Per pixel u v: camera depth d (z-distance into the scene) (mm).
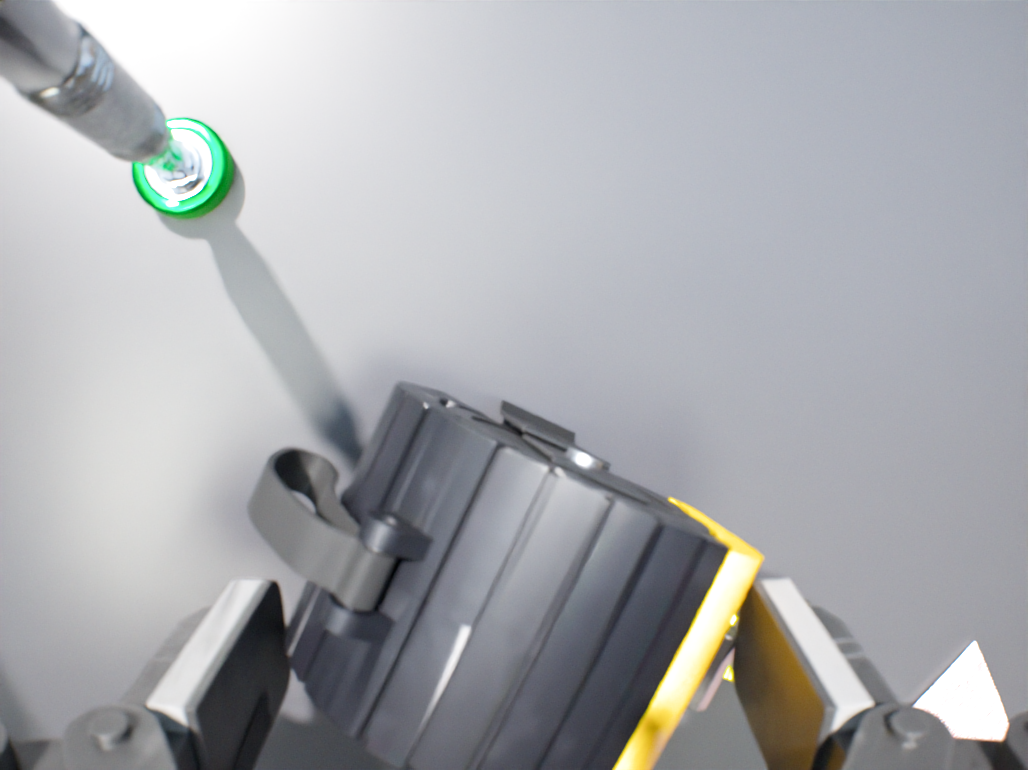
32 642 145
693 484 174
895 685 197
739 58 165
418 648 94
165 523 149
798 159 171
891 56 175
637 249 165
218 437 150
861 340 180
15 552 142
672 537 93
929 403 188
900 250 181
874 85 174
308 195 149
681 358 170
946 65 179
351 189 150
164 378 146
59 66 65
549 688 92
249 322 149
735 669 120
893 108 176
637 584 92
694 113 164
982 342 190
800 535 183
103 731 72
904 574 192
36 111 134
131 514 147
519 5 153
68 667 147
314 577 93
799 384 178
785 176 171
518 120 156
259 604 107
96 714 76
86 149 137
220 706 89
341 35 146
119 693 150
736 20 164
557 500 91
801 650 94
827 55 171
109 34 135
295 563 94
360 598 92
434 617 93
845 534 186
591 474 113
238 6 141
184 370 147
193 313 146
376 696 95
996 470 197
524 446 120
